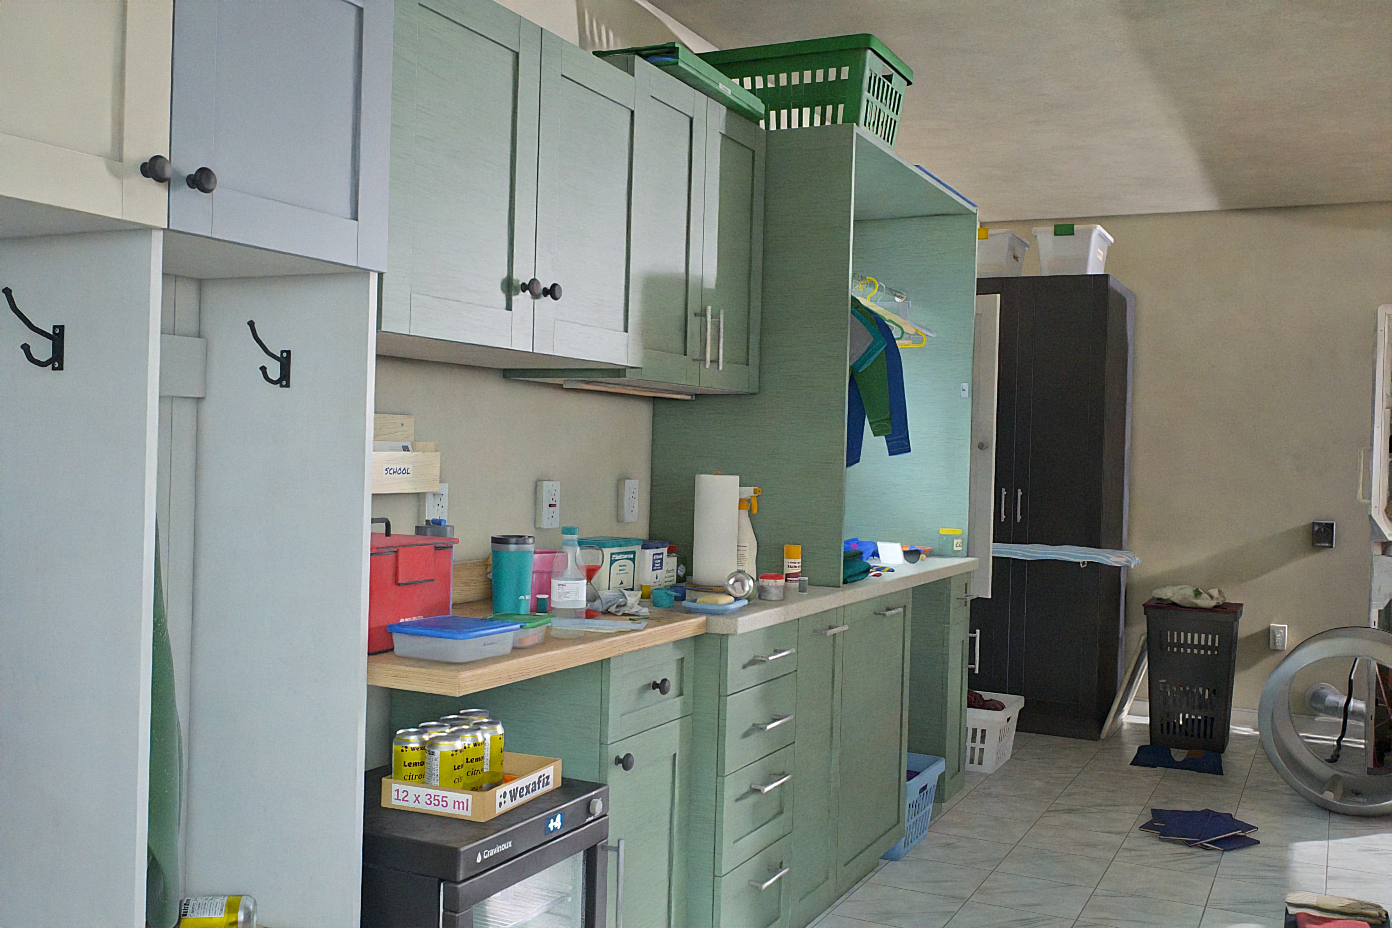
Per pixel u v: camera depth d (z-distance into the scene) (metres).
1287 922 3.537
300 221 1.902
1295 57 3.957
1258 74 4.140
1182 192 5.982
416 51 2.155
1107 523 5.983
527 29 2.440
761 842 3.003
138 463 1.700
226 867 2.198
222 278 2.210
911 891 3.803
